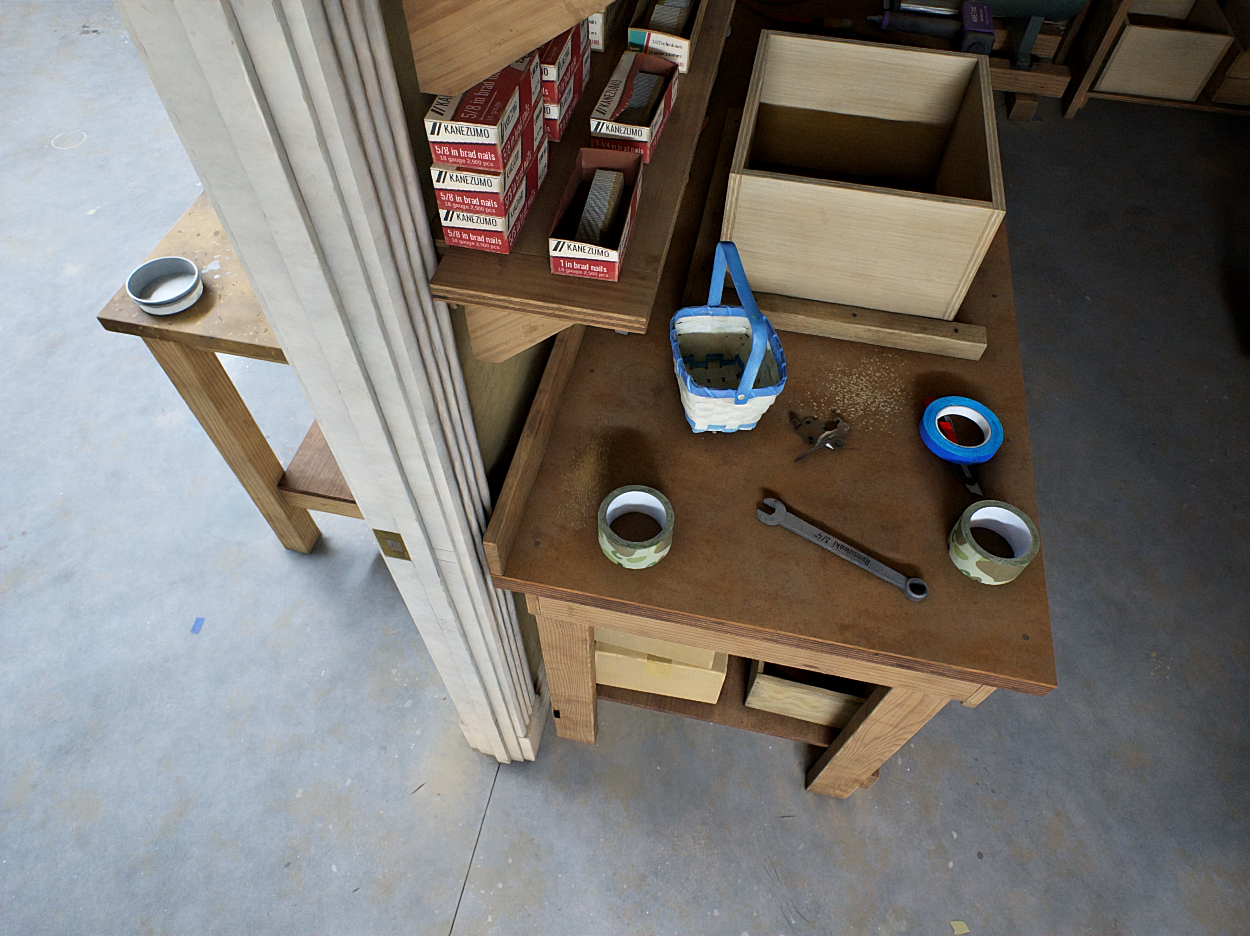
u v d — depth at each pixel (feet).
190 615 6.424
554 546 3.544
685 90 2.833
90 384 7.829
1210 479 7.381
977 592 3.446
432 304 2.363
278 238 1.921
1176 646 6.408
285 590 6.567
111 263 8.863
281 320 2.231
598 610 3.765
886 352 4.273
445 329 2.516
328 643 6.304
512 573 3.462
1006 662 3.262
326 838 5.479
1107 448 7.573
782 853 5.471
